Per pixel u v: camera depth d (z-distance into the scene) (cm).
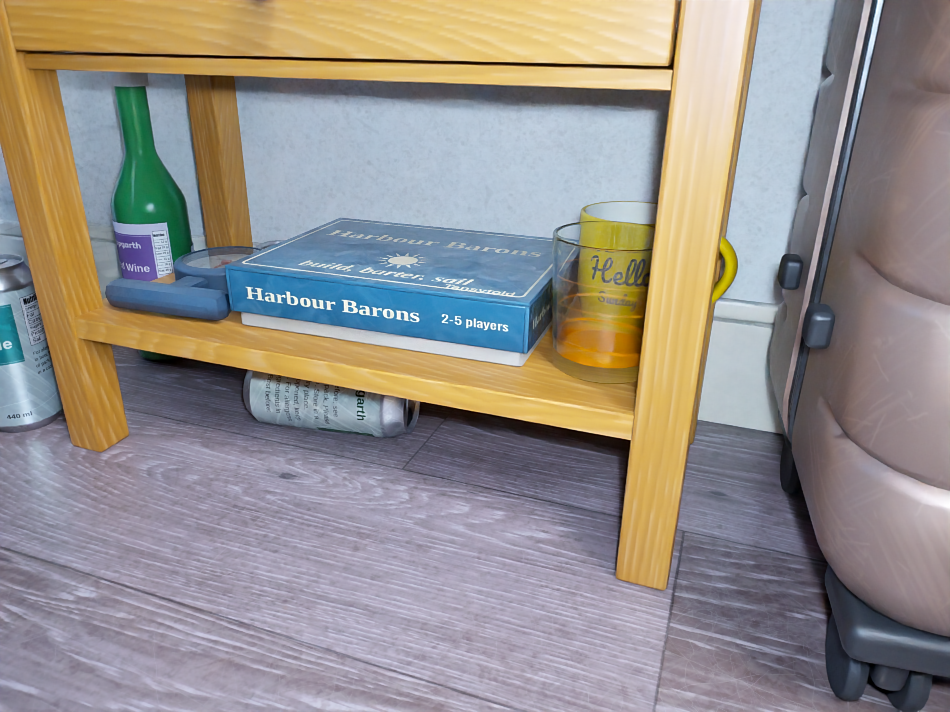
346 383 50.0
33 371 63.2
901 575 31.3
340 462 61.0
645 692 39.8
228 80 69.6
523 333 47.8
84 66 48.5
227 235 73.6
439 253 57.6
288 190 76.8
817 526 35.6
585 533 52.6
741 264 63.6
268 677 40.3
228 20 42.7
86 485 57.4
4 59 49.6
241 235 74.9
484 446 63.8
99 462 60.5
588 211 55.7
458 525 53.3
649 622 44.6
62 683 39.8
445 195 70.8
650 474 44.2
